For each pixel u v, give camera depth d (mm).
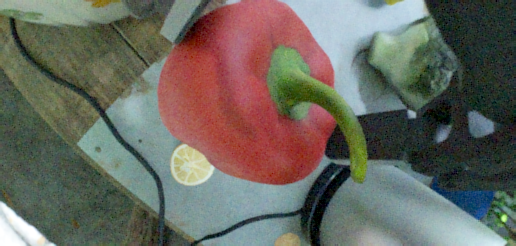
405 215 191
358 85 282
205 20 67
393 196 216
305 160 79
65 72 175
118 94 197
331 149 102
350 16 256
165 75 77
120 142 199
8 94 695
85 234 940
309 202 282
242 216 268
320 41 251
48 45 163
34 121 766
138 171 217
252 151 67
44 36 160
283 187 278
